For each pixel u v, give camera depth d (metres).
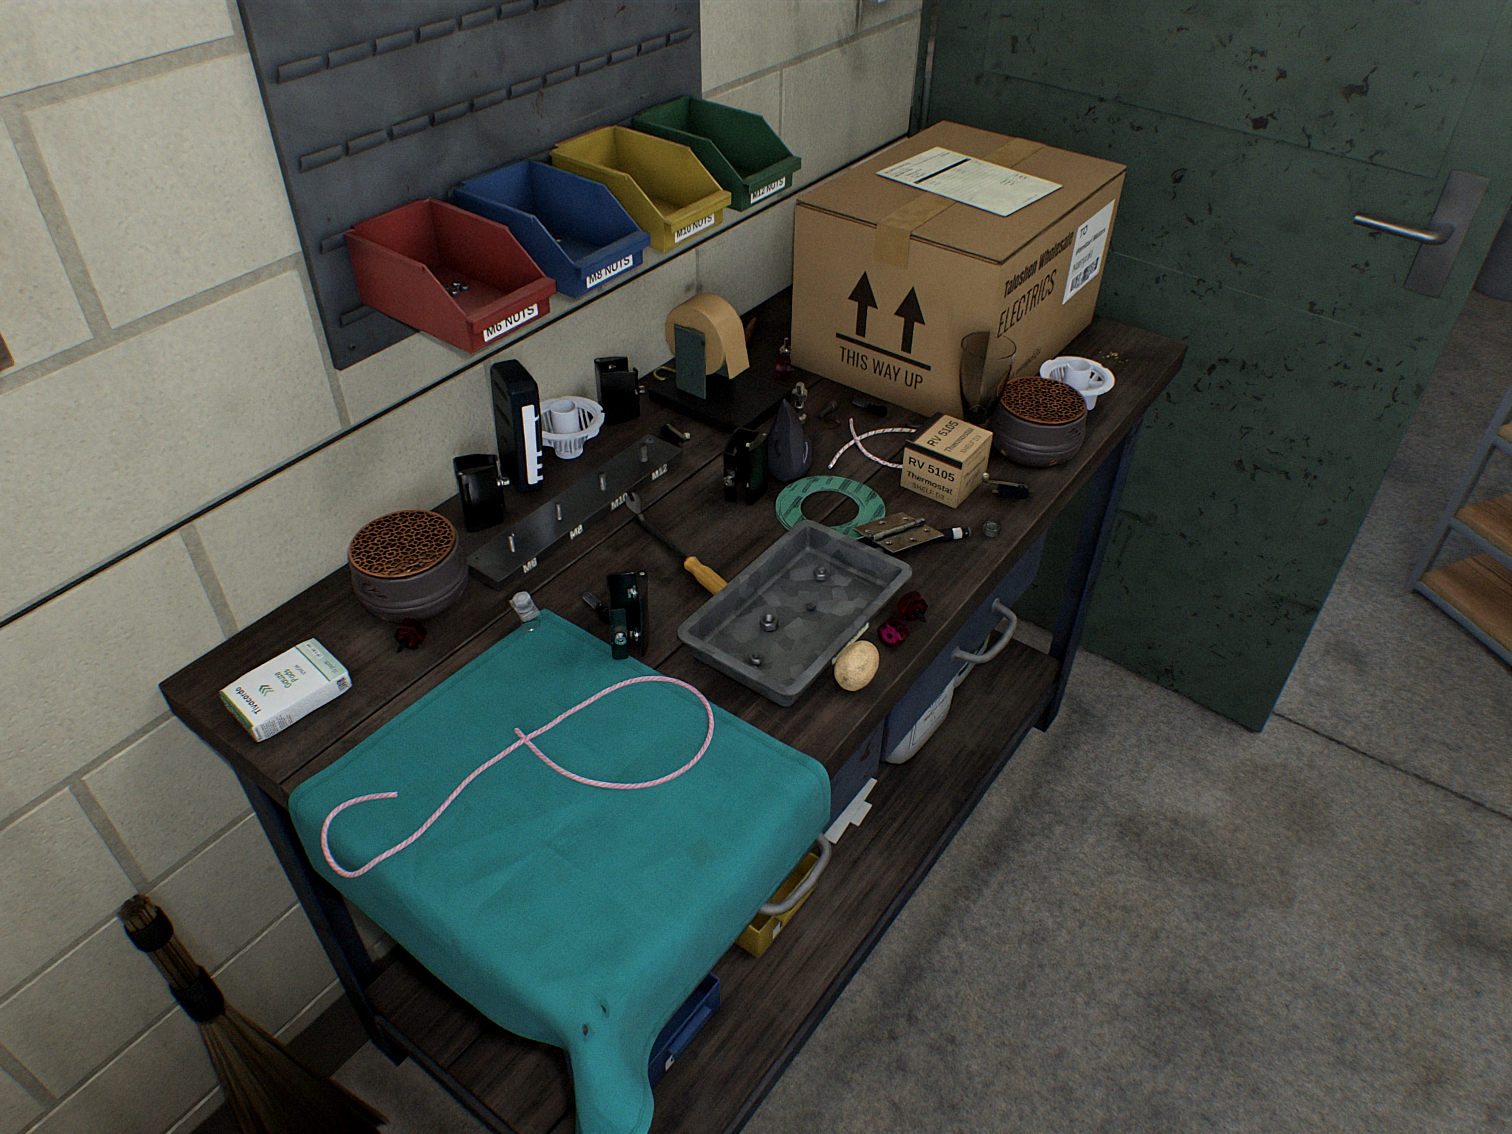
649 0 1.231
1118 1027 1.676
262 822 1.251
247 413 1.038
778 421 1.338
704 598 1.177
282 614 1.149
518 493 1.317
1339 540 1.812
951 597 1.183
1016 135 1.808
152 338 0.929
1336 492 1.772
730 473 1.274
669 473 1.353
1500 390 3.180
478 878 0.905
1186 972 1.748
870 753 1.208
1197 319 1.770
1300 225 1.594
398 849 0.919
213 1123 1.413
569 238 1.185
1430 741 2.128
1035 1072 1.621
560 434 1.325
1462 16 1.330
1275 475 1.824
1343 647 2.331
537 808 0.961
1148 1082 1.609
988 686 2.017
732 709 1.055
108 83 0.817
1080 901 1.849
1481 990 1.719
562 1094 1.435
